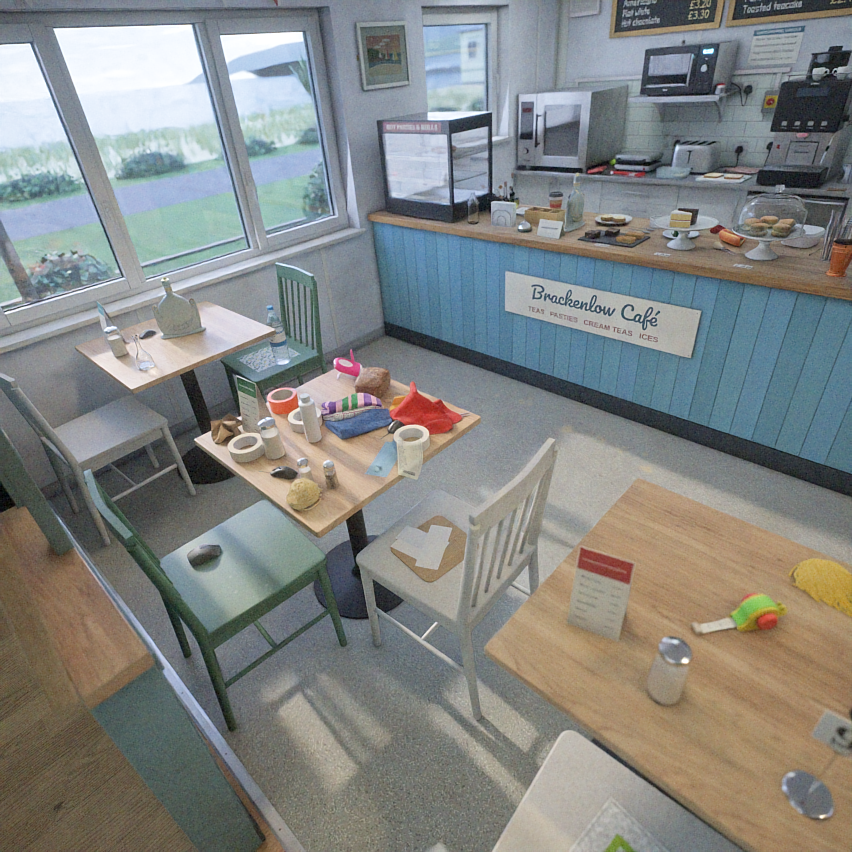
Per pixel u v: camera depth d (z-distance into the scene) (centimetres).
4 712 187.2
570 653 109.3
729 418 263.3
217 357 243.0
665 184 389.4
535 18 426.1
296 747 169.9
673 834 106.5
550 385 331.1
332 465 154.0
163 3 247.8
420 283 370.9
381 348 403.8
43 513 112.8
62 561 116.8
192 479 287.1
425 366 374.6
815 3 339.3
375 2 323.3
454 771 160.6
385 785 158.9
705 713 97.6
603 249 268.2
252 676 191.1
